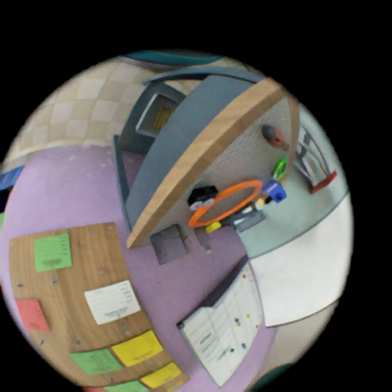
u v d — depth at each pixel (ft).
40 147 0.592
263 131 0.180
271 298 2.092
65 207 0.851
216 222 1.394
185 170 0.379
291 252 1.737
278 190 0.835
